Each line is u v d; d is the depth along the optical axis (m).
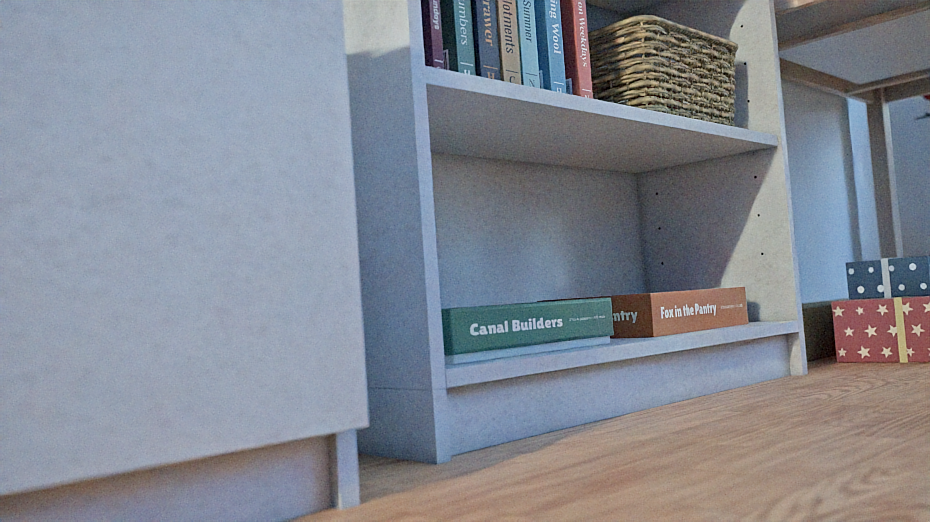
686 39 1.235
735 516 0.538
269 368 0.575
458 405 0.838
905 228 2.588
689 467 0.696
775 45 1.361
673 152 1.342
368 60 0.857
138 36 0.531
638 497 0.606
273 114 0.595
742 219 1.396
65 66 0.499
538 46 1.052
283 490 0.609
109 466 0.496
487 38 0.962
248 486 0.591
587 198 1.440
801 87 2.158
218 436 0.545
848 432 0.806
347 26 0.884
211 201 0.556
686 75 1.233
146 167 0.527
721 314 1.256
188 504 0.560
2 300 0.464
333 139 0.629
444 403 0.799
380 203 0.845
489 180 1.276
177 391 0.528
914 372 1.262
